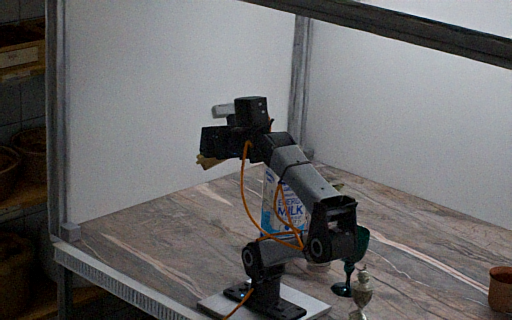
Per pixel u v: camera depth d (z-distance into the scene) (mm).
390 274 2511
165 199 2880
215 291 2387
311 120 3203
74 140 2611
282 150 2134
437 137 2893
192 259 2538
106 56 2612
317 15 1873
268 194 2568
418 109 2917
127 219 2741
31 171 2864
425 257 2609
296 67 3150
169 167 2890
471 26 2735
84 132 2628
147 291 2376
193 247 2602
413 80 2906
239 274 2475
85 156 2653
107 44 2604
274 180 2523
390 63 2948
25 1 2897
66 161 2558
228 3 2881
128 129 2737
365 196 2972
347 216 2050
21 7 2893
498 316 2328
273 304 2280
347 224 2065
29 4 2910
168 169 2889
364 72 3020
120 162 2749
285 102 3181
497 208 2805
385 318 2303
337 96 3111
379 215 2848
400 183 3019
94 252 2544
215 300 2319
